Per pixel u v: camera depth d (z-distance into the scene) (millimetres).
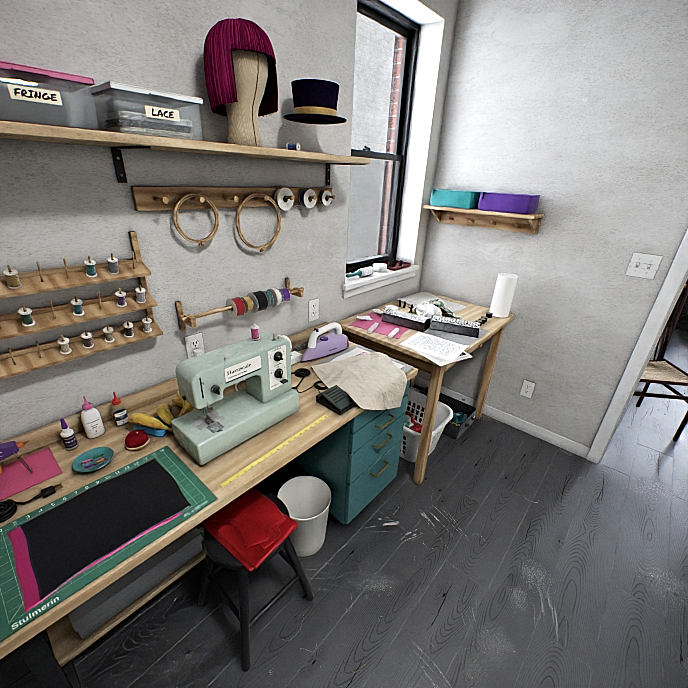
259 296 1442
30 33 836
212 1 1091
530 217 1874
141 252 1164
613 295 1900
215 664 1235
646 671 1265
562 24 1713
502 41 1887
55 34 867
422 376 2904
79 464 1040
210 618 1361
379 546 1654
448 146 2229
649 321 1821
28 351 1008
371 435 1557
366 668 1242
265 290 1595
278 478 1697
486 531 1746
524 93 1892
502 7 1844
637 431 2511
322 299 1900
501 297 2135
